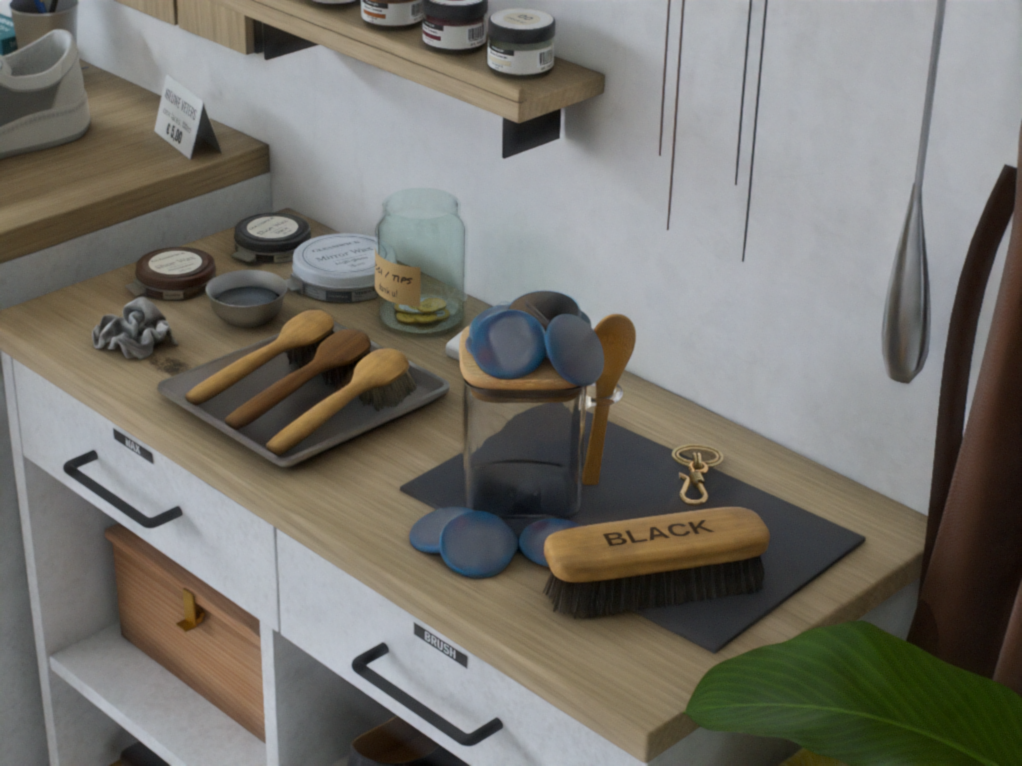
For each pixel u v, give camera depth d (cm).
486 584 148.2
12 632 205.5
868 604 149.8
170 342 179.7
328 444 162.5
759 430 169.1
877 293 154.7
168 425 167.4
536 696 143.1
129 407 169.9
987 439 143.1
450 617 145.1
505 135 168.6
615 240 174.0
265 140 206.9
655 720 134.7
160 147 204.9
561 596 144.0
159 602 196.9
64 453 184.1
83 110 206.0
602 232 174.8
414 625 151.4
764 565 150.5
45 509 195.0
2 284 188.3
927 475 157.2
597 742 139.7
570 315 149.9
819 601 147.3
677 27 160.3
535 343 148.8
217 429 167.0
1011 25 137.8
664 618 144.3
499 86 161.7
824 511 158.1
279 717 176.4
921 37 143.6
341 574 156.5
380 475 161.3
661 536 145.4
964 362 143.4
